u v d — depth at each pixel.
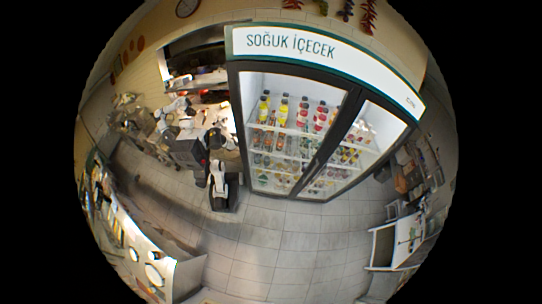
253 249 1.304
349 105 0.440
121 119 1.464
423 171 1.069
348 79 0.378
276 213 1.656
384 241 1.066
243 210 1.661
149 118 1.577
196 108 1.707
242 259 1.193
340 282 0.797
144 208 1.346
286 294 0.805
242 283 0.930
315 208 1.699
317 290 0.788
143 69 0.840
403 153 1.896
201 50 2.784
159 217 1.345
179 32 0.562
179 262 0.533
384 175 1.754
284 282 0.961
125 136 1.534
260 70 0.418
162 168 1.952
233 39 0.317
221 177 1.497
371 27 0.279
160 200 1.543
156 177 1.806
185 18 0.433
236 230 1.464
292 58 0.357
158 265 0.382
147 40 0.466
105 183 0.704
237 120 0.664
